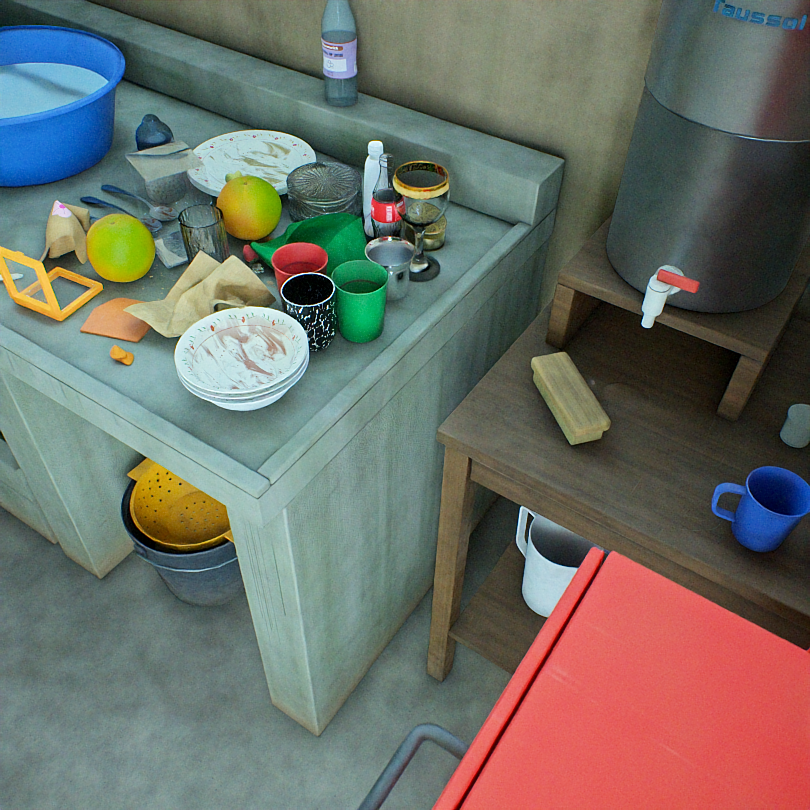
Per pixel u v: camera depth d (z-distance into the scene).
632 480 1.041
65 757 1.512
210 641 1.680
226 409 1.047
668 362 1.203
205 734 1.546
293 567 1.113
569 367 1.128
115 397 1.039
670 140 0.950
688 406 1.138
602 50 1.222
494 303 1.347
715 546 0.972
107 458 1.624
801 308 1.289
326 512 1.127
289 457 0.973
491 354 1.448
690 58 0.881
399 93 1.483
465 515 1.228
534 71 1.305
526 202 1.322
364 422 1.107
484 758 0.354
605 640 0.391
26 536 1.856
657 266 1.051
